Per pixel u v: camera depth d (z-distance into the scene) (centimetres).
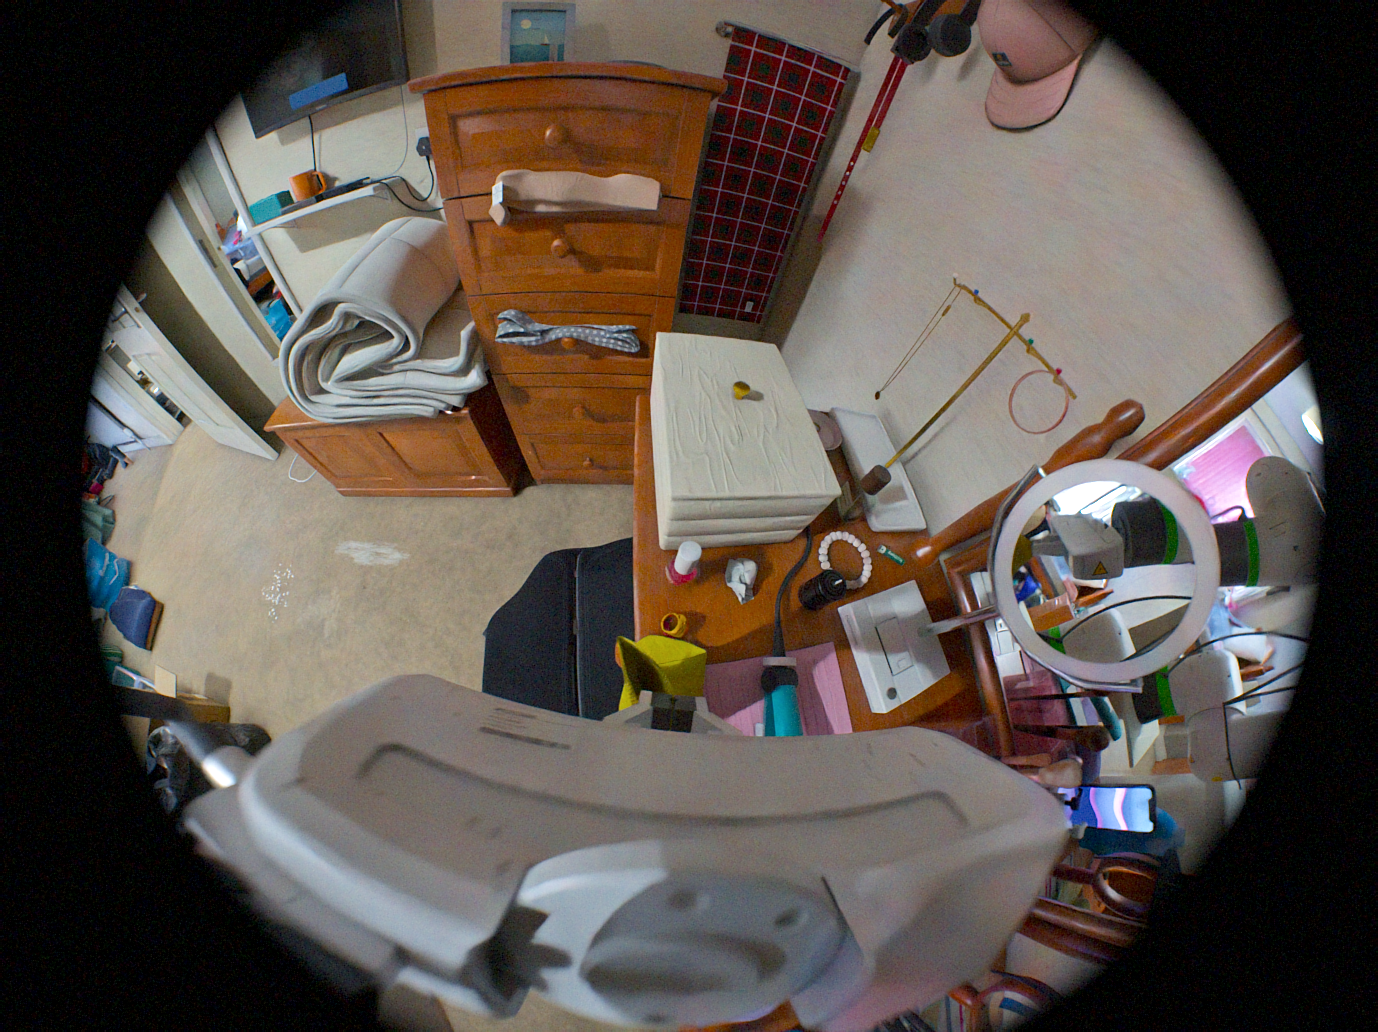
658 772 6.6
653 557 34.0
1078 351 21.3
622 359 73.1
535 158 33.0
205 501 66.0
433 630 82.6
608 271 53.7
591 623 55.8
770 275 89.7
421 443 80.7
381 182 39.7
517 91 22.7
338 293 34.1
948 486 42.3
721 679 28.4
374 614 78.5
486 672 44.4
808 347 82.9
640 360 74.1
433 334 60.4
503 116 25.7
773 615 33.1
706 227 75.0
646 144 34.1
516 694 43.0
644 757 7.1
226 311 43.9
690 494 24.8
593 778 5.9
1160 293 11.1
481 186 34.0
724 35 32.6
